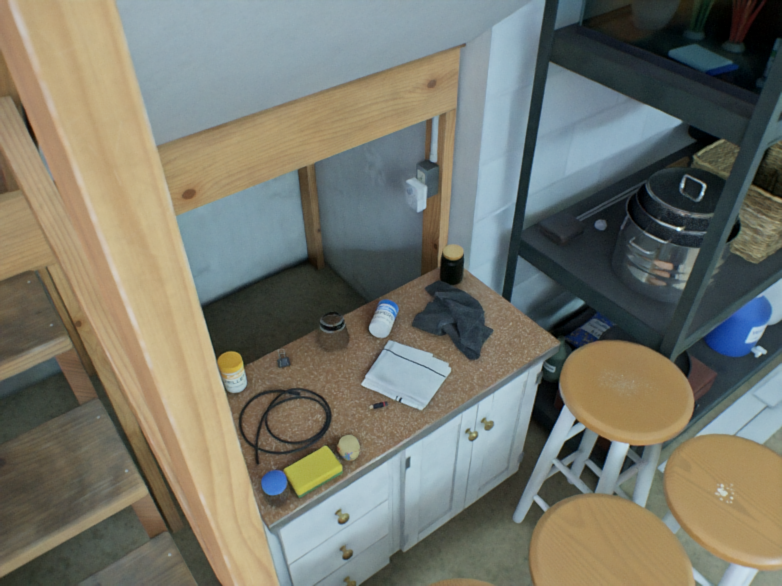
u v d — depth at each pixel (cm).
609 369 172.0
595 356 175.1
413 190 201.1
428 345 178.9
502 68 175.6
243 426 160.6
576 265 198.0
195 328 39.3
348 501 161.7
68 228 70.7
